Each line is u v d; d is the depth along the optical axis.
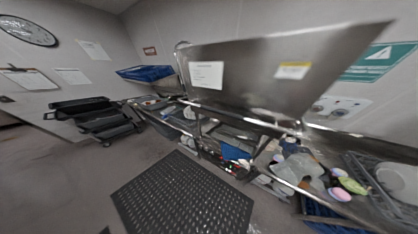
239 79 0.347
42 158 1.409
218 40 0.887
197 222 0.863
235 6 0.690
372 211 0.476
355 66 0.573
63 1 1.051
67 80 1.277
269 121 0.389
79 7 1.135
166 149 1.635
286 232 0.829
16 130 1.977
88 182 1.138
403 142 0.661
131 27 1.403
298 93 0.278
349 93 0.654
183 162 1.418
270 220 0.893
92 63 1.382
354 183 0.537
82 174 1.219
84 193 1.039
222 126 1.300
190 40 1.035
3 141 1.690
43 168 1.274
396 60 0.495
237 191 1.095
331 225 0.658
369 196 0.522
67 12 1.093
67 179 1.161
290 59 0.243
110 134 1.612
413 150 0.629
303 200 0.886
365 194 0.490
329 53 0.204
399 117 0.604
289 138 0.980
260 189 1.125
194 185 1.143
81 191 1.054
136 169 1.300
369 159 0.709
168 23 1.050
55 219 0.858
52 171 1.242
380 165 0.581
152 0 0.987
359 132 0.754
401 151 0.662
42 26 1.021
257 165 0.688
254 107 0.386
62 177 1.180
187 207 0.959
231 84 0.377
